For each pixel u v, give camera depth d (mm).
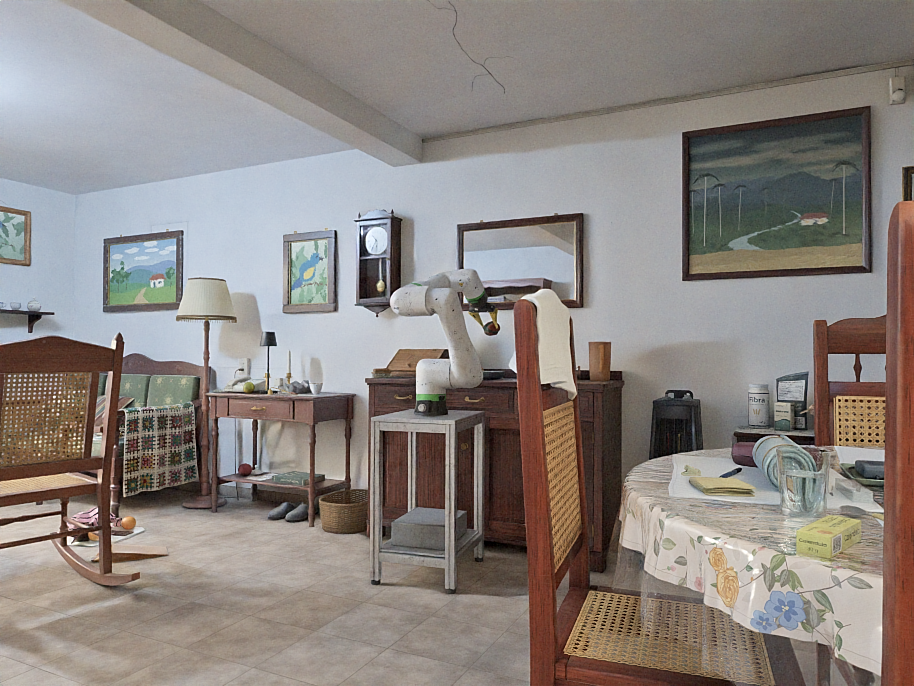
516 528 3126
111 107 3416
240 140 3934
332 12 2458
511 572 2949
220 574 2904
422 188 3876
